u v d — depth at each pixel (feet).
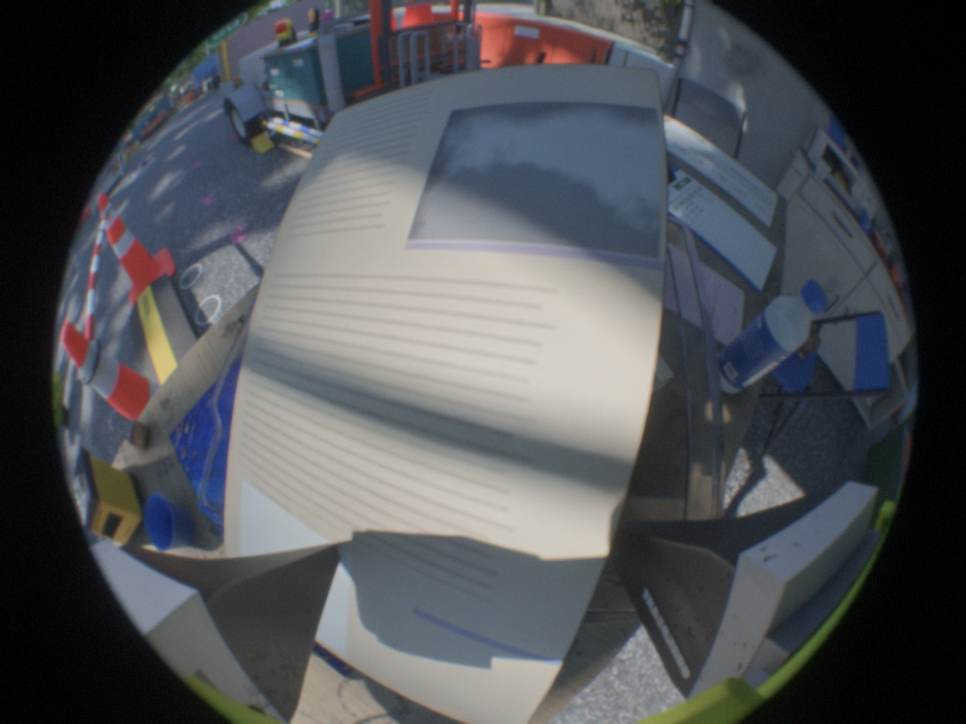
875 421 3.534
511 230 0.273
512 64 6.868
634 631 0.962
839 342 3.787
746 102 3.582
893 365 3.170
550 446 0.242
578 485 0.231
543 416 0.246
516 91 0.290
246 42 4.799
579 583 0.219
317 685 0.799
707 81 3.869
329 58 3.570
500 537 0.245
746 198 2.166
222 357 1.346
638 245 0.235
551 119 0.273
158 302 3.902
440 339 0.283
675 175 2.070
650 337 0.226
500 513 0.248
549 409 0.245
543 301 0.257
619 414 0.228
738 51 2.603
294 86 4.451
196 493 1.070
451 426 0.270
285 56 3.743
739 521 0.168
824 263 3.330
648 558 0.205
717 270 1.720
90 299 1.562
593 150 0.256
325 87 4.140
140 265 3.933
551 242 0.260
